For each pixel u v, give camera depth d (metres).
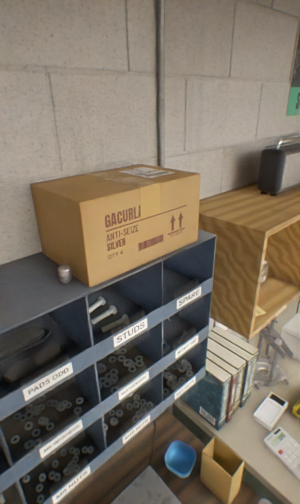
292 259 1.092
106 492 1.000
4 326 0.447
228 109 0.980
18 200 0.620
